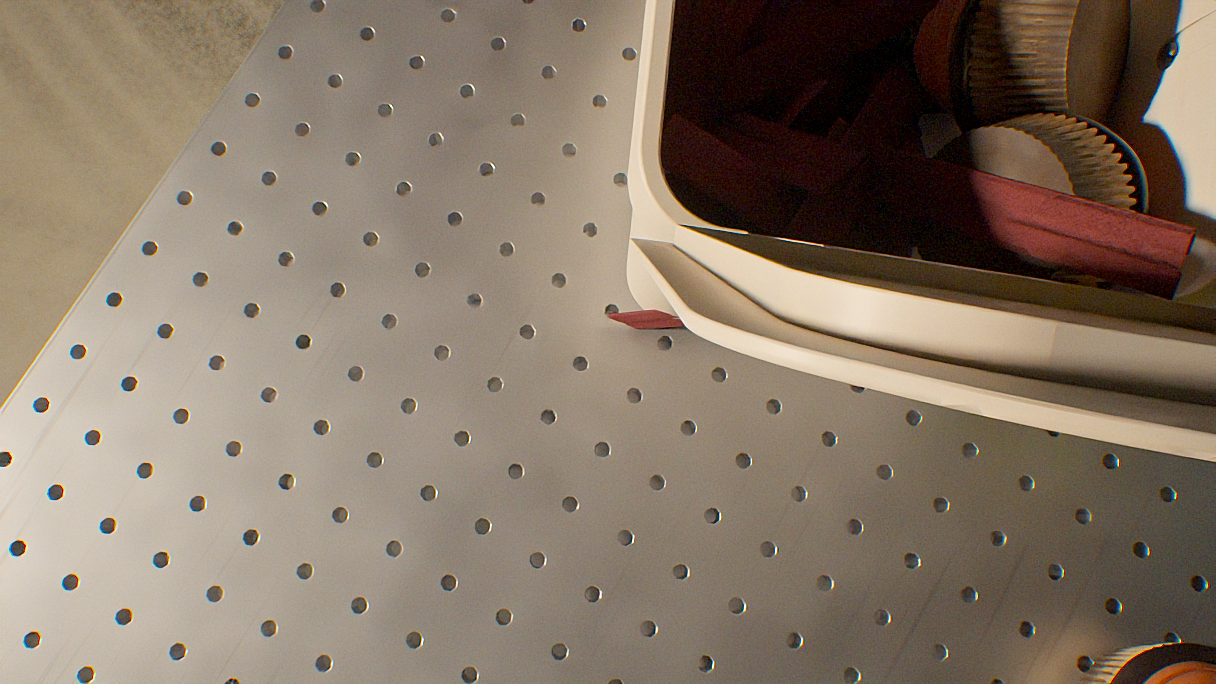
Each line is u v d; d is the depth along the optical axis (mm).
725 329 94
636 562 406
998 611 404
